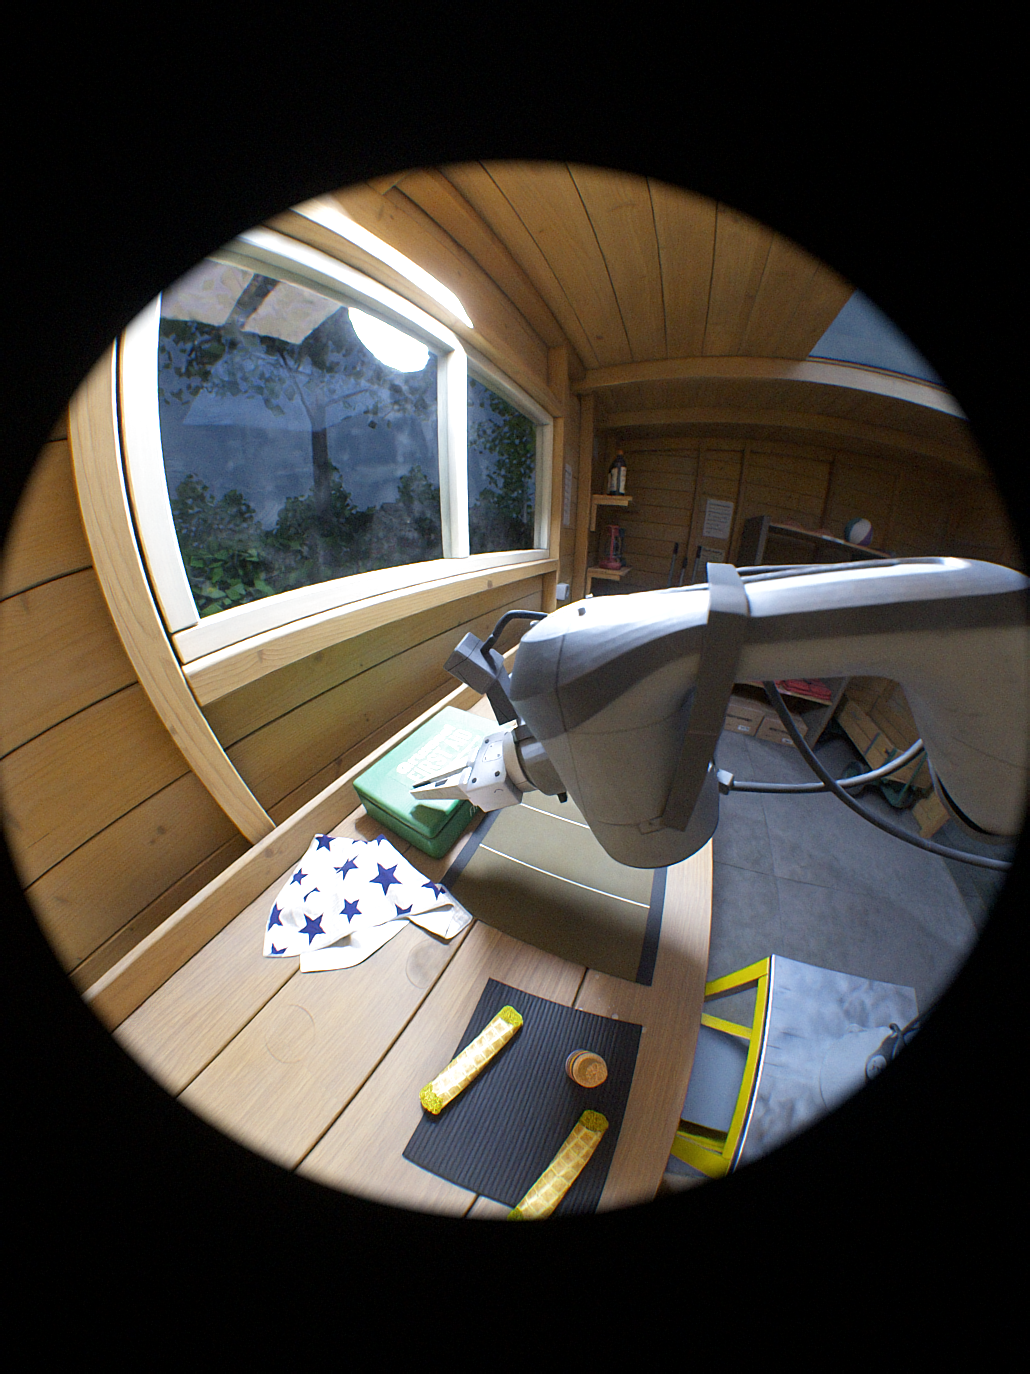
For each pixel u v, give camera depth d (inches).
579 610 5.18
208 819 11.46
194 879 10.39
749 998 23.59
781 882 38.08
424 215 7.36
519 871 14.58
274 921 10.47
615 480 52.32
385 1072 5.94
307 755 17.51
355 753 21.50
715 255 9.52
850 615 2.39
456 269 12.56
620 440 71.81
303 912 10.91
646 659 4.22
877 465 37.84
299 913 10.80
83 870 4.95
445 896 12.80
